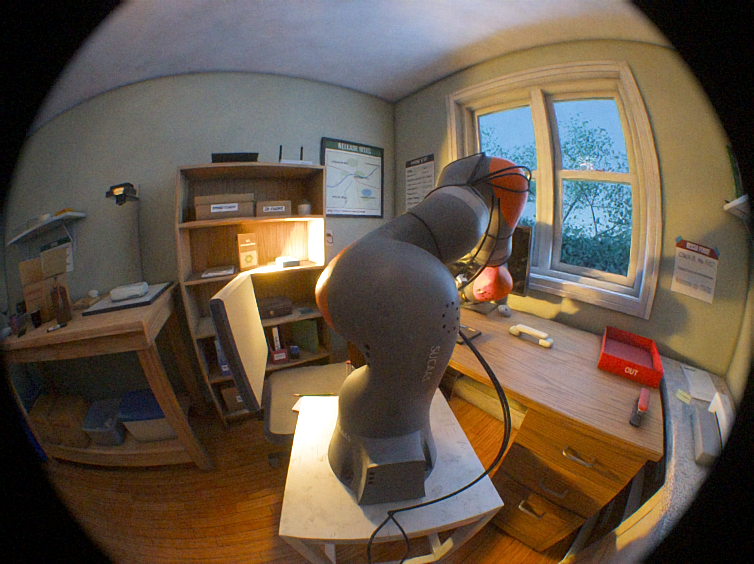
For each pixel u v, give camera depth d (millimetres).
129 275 863
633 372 394
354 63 1060
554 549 302
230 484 724
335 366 1093
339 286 295
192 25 339
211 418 1137
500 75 860
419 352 257
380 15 613
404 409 299
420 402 306
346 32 746
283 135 1246
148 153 768
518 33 545
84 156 426
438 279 269
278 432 655
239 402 1161
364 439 321
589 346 655
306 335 1417
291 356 1330
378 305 258
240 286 703
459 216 364
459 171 477
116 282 806
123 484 361
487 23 550
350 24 680
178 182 753
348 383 371
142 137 702
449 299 269
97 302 556
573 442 363
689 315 316
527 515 424
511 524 467
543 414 450
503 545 437
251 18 481
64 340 266
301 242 1471
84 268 622
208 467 757
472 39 715
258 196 1244
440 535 565
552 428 422
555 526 317
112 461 385
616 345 608
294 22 603
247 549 411
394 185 1822
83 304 491
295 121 1259
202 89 828
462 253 403
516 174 399
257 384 661
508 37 607
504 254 612
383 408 298
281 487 789
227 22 442
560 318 919
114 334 437
